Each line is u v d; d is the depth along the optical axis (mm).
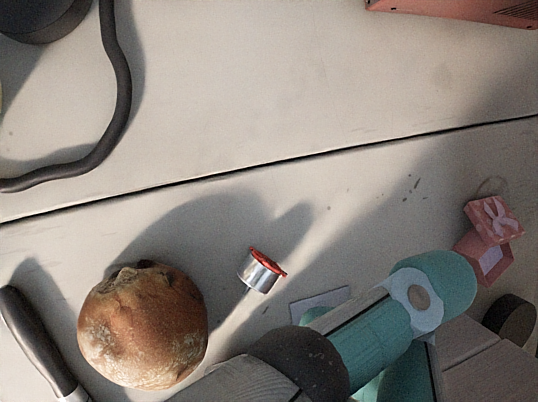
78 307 245
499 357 212
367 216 297
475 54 297
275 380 52
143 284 216
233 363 57
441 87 293
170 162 243
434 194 314
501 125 323
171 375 215
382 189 296
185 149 244
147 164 239
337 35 257
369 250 305
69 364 251
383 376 78
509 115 324
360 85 271
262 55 245
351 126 276
